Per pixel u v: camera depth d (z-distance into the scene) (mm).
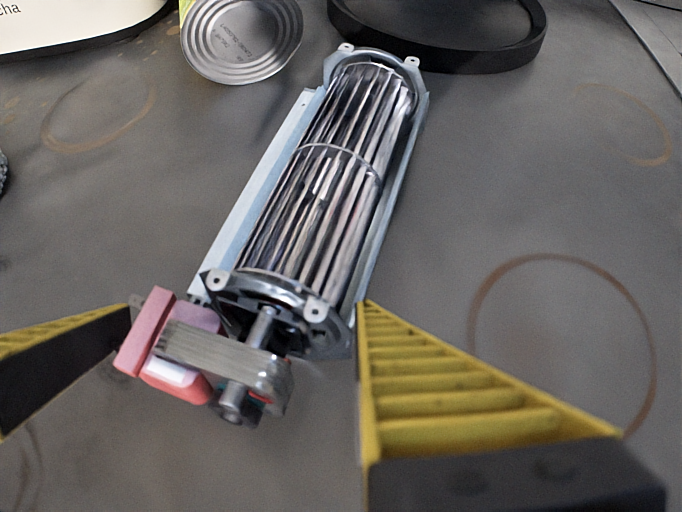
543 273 216
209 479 164
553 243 226
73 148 260
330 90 214
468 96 288
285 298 141
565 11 375
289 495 162
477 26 312
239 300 148
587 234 230
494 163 255
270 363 135
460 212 235
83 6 282
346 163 177
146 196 238
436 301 208
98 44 314
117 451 167
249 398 139
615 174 256
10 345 101
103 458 165
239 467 167
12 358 94
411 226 230
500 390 70
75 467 161
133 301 152
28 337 110
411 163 253
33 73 311
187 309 151
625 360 191
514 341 197
